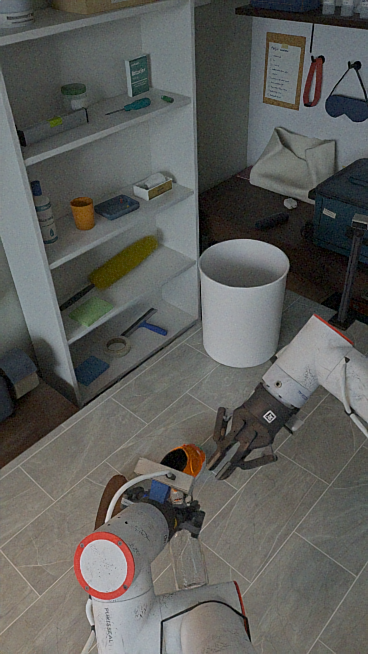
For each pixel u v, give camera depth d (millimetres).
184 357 1500
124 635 627
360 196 1692
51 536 1098
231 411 902
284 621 953
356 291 1804
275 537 1076
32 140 1427
